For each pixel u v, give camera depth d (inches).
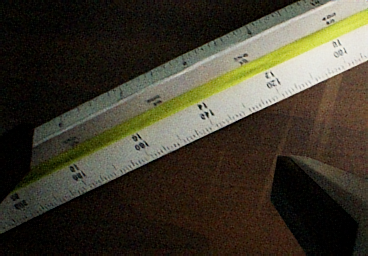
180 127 6.72
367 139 6.73
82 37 7.19
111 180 6.88
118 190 6.85
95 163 6.70
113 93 6.91
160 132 6.70
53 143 6.23
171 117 6.65
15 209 6.74
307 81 6.78
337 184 2.63
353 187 2.61
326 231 2.41
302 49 6.62
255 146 6.81
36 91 7.13
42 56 7.20
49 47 7.21
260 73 6.63
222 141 6.85
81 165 6.67
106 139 6.62
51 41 7.22
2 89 7.18
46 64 7.18
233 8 7.09
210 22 7.08
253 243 6.64
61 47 7.19
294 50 6.61
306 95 6.86
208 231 6.70
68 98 7.08
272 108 6.86
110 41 7.15
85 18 7.23
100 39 7.17
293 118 6.83
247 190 6.74
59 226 6.84
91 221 6.82
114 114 6.25
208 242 6.68
